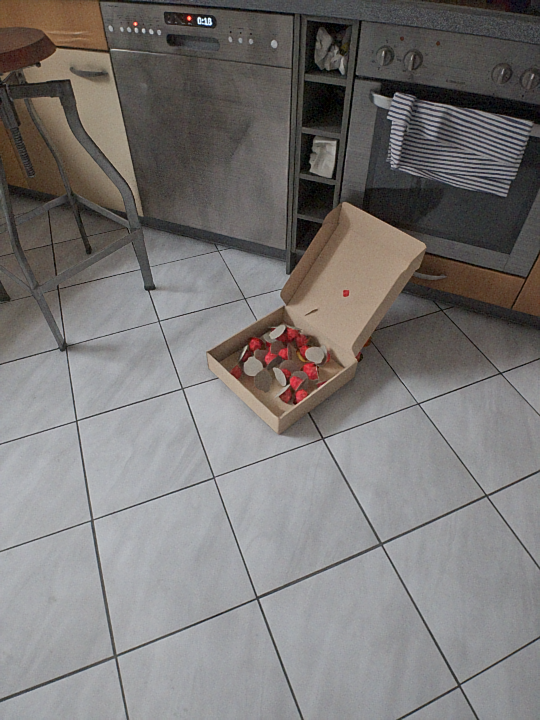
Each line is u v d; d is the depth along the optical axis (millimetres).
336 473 1164
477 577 992
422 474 1161
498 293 1406
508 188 1138
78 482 1141
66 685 852
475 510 1097
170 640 910
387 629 925
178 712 827
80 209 1991
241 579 992
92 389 1338
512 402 1313
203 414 1282
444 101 1098
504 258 1318
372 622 934
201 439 1229
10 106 1127
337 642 909
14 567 999
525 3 1028
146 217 1871
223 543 1044
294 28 1112
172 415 1279
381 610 950
